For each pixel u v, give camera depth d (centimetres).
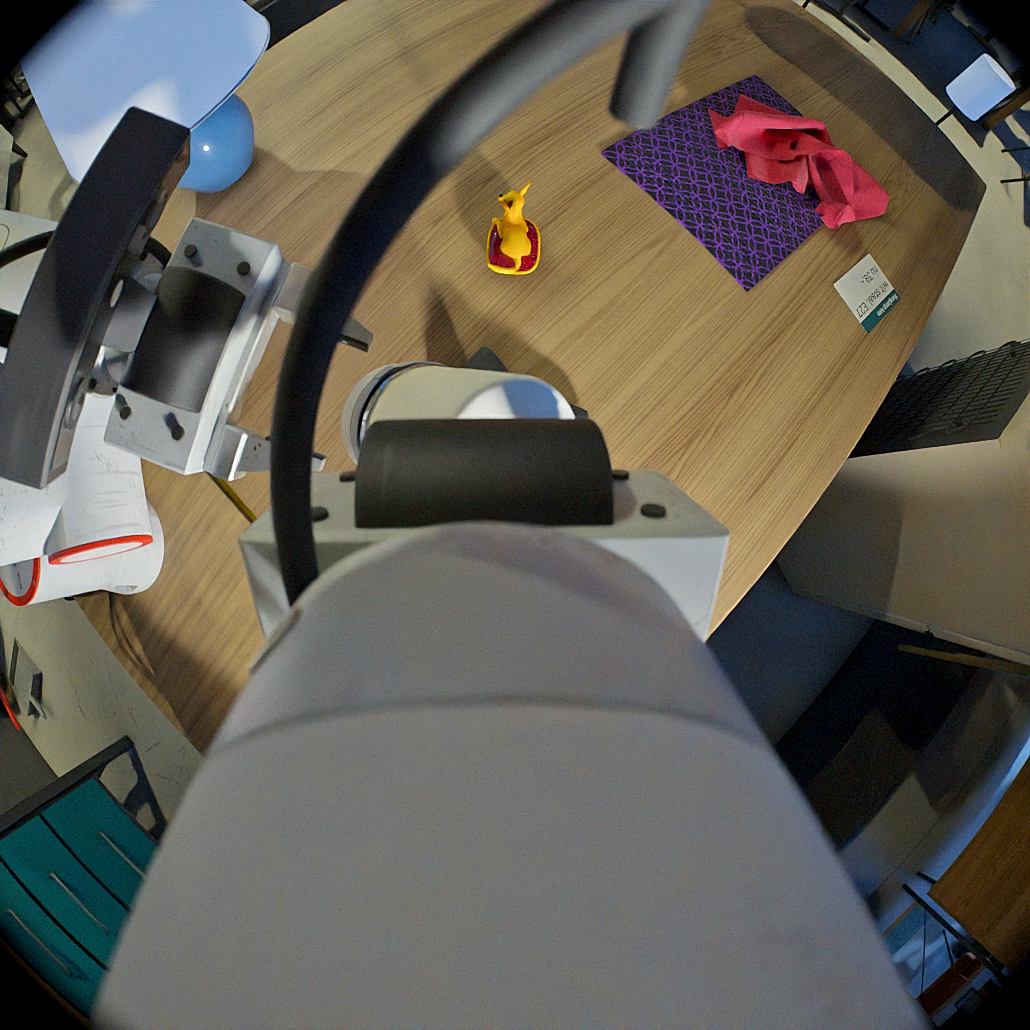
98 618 52.1
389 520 9.1
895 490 60.4
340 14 40.7
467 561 5.2
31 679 108.4
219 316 15.1
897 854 124.4
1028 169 124.6
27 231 11.0
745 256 43.4
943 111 120.6
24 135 100.2
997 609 46.5
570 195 42.8
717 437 43.9
